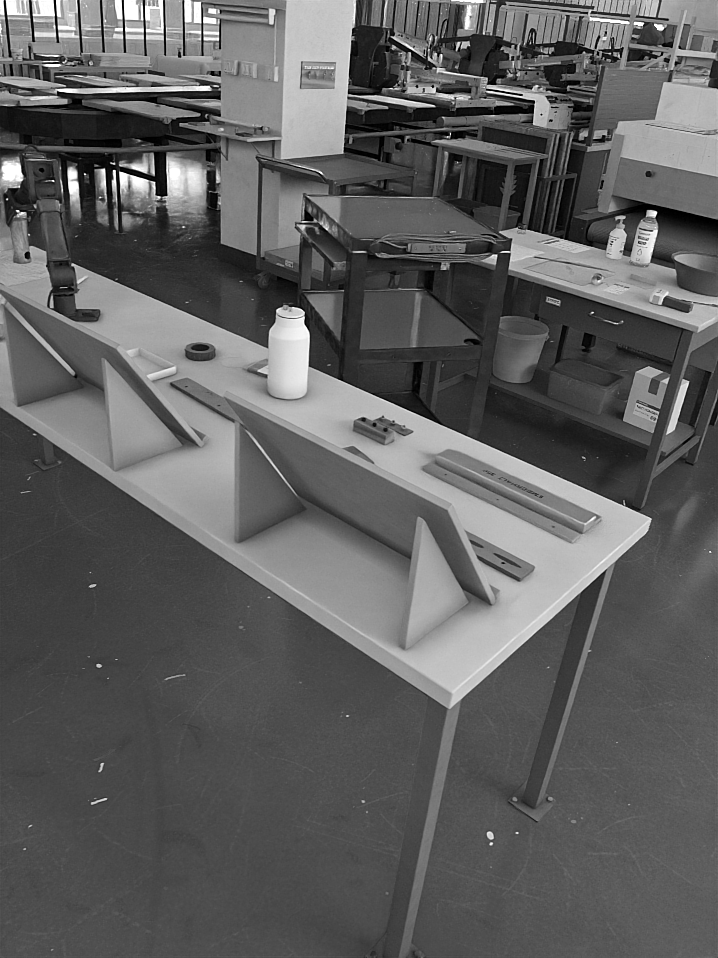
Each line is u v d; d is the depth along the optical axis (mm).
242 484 1386
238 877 1807
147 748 2095
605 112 6784
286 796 2006
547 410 4124
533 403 3806
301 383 1957
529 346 3835
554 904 1812
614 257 3593
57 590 2603
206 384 2004
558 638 2610
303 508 1548
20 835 1845
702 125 4362
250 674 2358
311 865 1849
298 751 2131
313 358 4452
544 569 1452
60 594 2588
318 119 5317
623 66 9059
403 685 2372
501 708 2325
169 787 1998
